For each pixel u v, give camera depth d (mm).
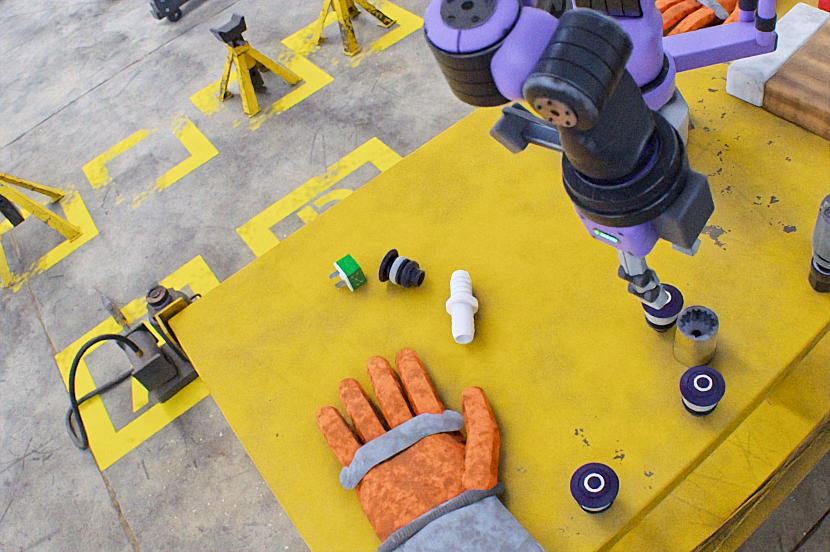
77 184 2675
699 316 587
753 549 1303
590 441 576
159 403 1898
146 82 3046
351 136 2432
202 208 2382
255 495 1656
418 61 2627
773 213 674
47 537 1701
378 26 2857
